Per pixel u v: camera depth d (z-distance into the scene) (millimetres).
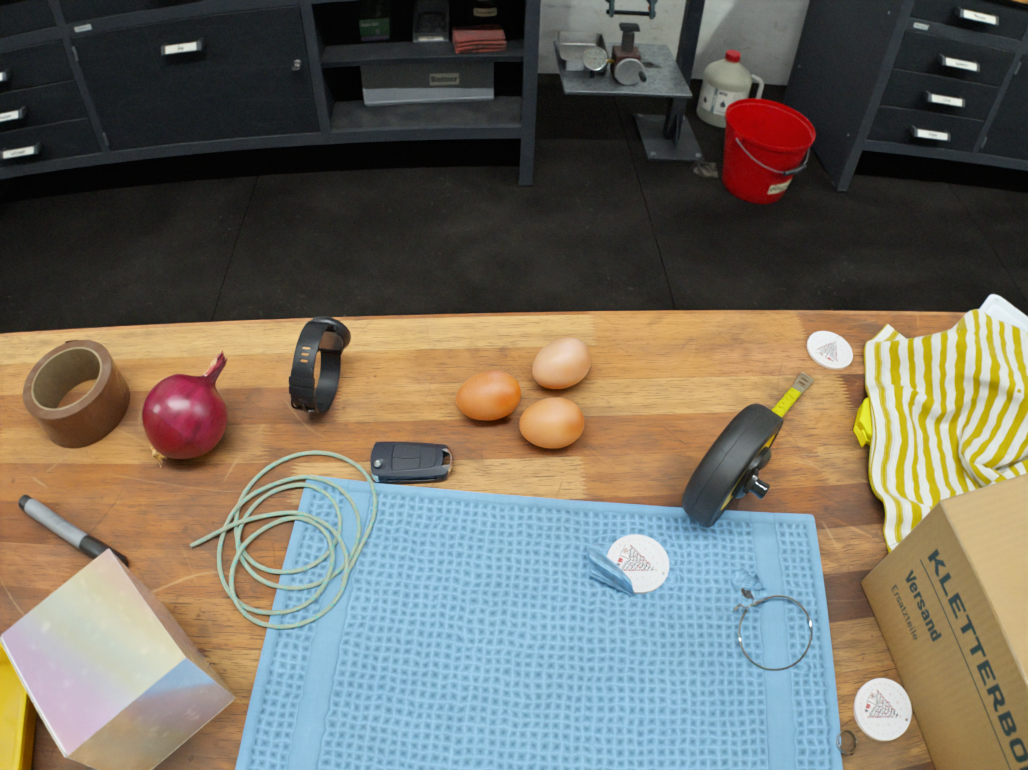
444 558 558
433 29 1954
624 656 511
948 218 2239
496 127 2049
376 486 597
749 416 527
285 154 2334
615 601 538
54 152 1962
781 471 616
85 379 660
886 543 568
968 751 410
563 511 586
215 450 617
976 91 1936
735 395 668
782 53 2630
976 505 436
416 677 498
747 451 509
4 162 1959
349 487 595
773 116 2194
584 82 2082
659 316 729
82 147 1965
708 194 2234
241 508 583
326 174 2259
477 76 2068
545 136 2413
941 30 1776
